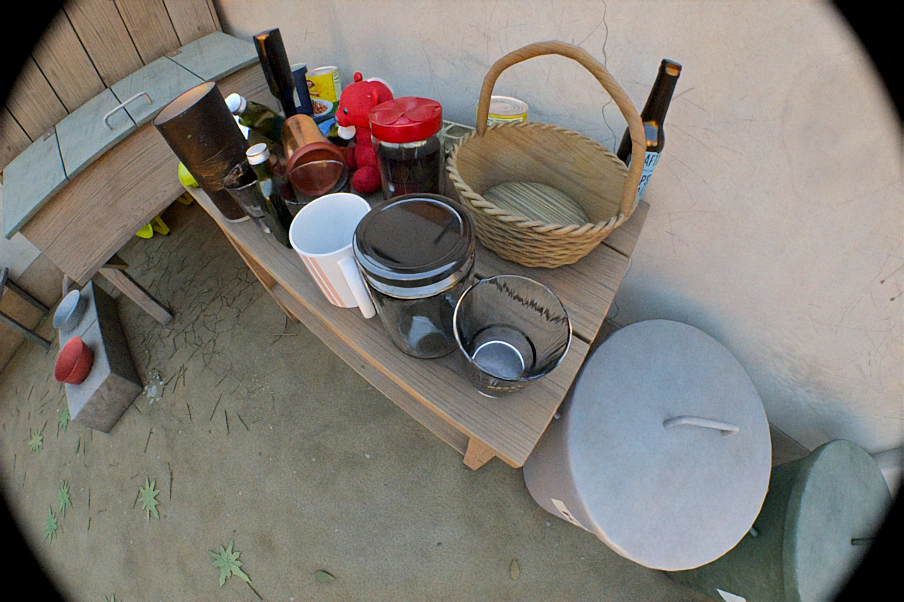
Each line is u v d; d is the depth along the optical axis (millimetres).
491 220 309
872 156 158
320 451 842
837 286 274
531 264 354
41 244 376
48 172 358
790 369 414
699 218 402
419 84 557
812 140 210
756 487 297
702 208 388
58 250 420
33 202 323
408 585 637
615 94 212
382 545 699
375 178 419
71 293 898
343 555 677
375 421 897
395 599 614
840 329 297
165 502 698
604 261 369
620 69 330
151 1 454
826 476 273
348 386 957
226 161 343
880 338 240
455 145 348
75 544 526
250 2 586
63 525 551
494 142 395
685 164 363
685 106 307
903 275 179
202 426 860
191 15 579
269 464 810
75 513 593
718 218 378
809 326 344
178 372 967
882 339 237
